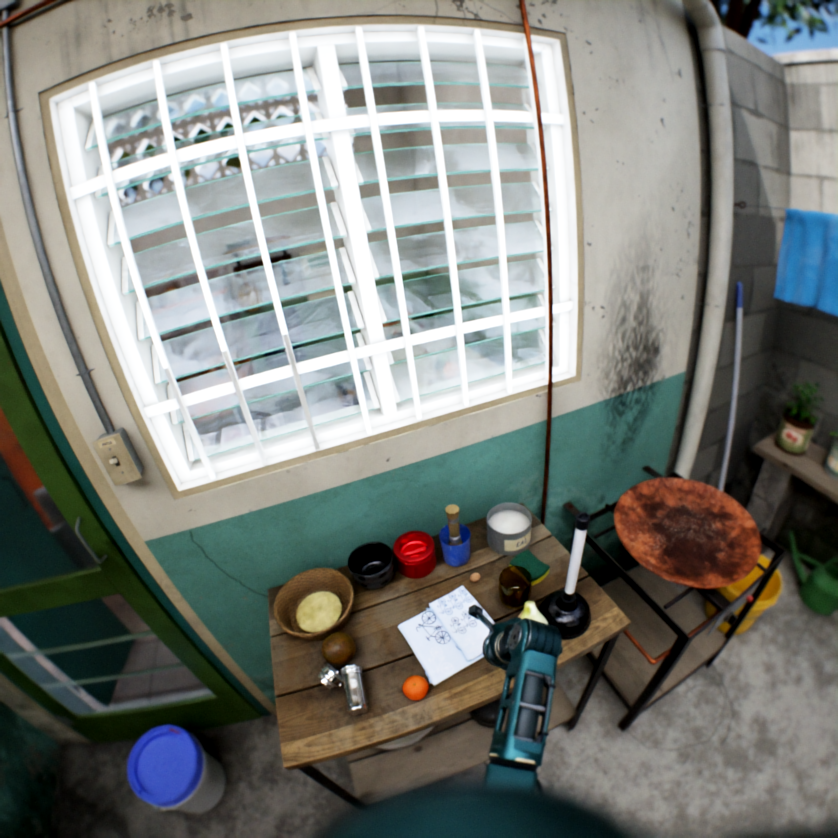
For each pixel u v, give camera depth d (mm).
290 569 1021
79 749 1093
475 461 1061
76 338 622
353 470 950
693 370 1241
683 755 913
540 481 1184
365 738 636
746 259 1117
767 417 1522
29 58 356
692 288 1069
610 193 846
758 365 1415
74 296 590
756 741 836
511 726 409
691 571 859
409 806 77
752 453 1648
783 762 719
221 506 876
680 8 640
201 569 932
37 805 745
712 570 841
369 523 1036
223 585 975
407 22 562
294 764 594
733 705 993
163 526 847
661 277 1008
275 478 892
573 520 1336
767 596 1199
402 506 1047
